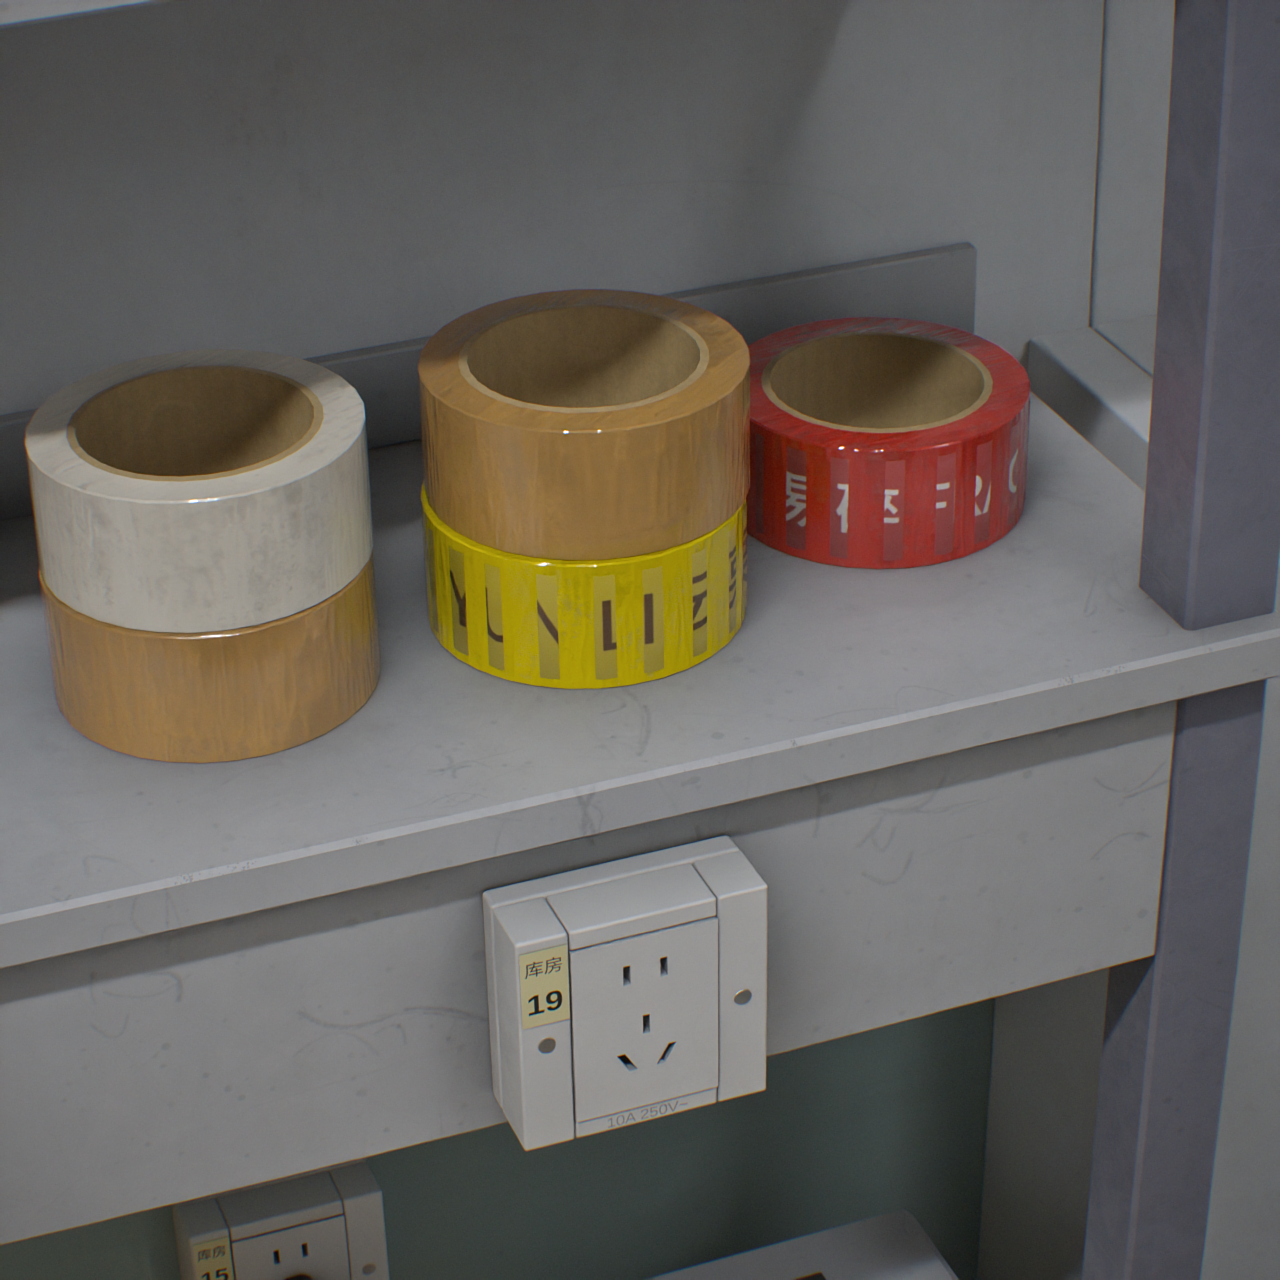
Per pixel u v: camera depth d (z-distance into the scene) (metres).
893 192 1.264
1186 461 1.069
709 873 1.043
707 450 1.046
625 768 1.029
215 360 1.074
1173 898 1.154
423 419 1.066
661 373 1.105
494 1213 1.451
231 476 1.002
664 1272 1.508
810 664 1.081
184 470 1.086
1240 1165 1.393
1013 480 1.146
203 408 1.076
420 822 1.005
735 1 1.198
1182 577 1.089
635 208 1.226
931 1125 1.524
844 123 1.240
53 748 1.046
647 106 1.206
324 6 1.140
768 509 1.143
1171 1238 1.247
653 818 1.035
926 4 1.227
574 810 1.022
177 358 1.076
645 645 1.066
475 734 1.048
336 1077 1.056
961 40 1.241
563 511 1.038
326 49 1.148
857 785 1.074
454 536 1.064
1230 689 1.115
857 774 1.059
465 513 1.057
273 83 1.147
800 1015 1.116
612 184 1.217
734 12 1.200
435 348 1.078
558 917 1.025
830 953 1.107
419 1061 1.065
